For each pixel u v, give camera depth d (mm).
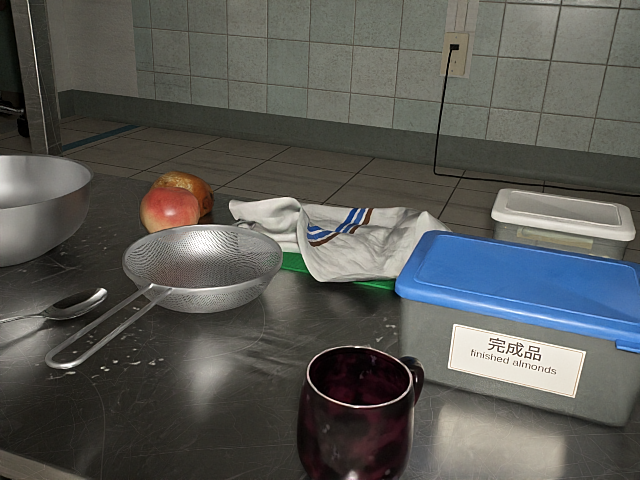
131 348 634
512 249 652
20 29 1067
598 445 531
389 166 2011
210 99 2258
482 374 573
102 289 716
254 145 2180
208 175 1840
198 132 2308
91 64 2381
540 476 494
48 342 638
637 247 1470
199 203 959
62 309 695
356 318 708
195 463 491
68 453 495
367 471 438
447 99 1972
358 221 954
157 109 2348
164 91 2311
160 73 2291
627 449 528
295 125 2180
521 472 497
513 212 789
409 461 503
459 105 1966
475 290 562
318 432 439
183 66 2249
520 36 1839
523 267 612
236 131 2267
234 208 821
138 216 968
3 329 657
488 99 1930
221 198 1061
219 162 1969
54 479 488
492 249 650
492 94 1921
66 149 2026
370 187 1802
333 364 494
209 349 638
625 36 1749
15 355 614
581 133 1874
